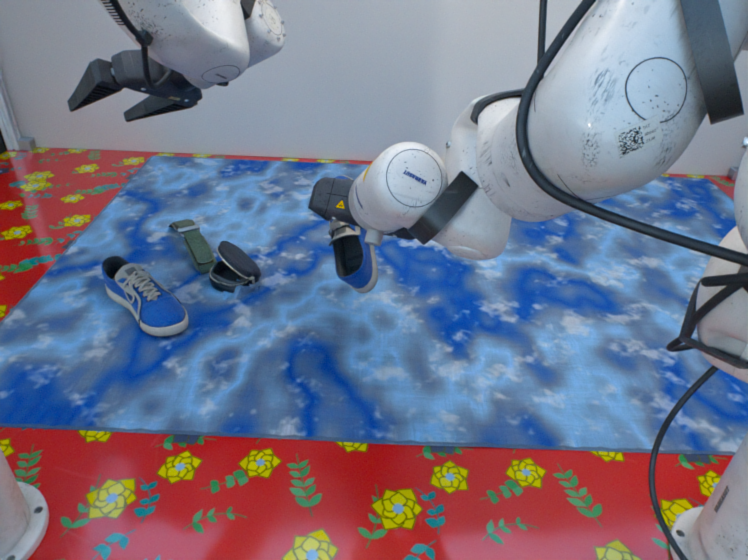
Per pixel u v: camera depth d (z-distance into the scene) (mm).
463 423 745
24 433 708
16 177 1320
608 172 300
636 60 284
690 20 279
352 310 942
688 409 784
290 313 928
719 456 720
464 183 540
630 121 284
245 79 1373
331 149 1467
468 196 540
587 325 932
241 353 844
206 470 673
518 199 395
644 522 638
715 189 1413
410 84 1374
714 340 456
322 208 689
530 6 1276
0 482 545
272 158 1473
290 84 1378
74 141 1466
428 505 645
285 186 1332
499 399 786
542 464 699
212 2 621
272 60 1348
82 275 996
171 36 568
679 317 961
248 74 1367
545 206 381
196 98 836
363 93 1387
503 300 982
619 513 646
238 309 929
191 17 564
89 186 1295
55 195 1251
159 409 747
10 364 806
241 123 1433
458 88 1378
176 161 1429
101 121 1436
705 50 277
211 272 979
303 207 1245
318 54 1339
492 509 644
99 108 1417
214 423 731
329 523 622
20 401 749
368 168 566
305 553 593
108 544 593
